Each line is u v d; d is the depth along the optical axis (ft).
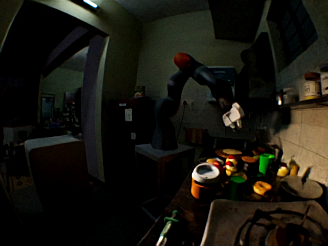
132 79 6.675
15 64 6.302
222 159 2.607
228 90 2.251
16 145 4.465
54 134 8.778
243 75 4.720
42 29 4.433
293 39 1.718
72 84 14.358
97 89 5.027
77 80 14.992
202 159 2.589
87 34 4.819
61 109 13.304
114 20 4.649
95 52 5.089
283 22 1.870
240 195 0.996
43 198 1.907
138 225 3.357
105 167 5.312
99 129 5.086
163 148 3.417
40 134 7.978
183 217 0.994
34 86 9.344
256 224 0.520
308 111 1.288
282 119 2.295
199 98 5.686
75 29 5.175
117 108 5.097
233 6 2.737
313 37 0.970
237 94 4.985
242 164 2.260
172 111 3.480
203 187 1.089
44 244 1.359
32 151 1.842
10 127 5.118
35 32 4.321
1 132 5.595
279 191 1.017
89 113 5.355
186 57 2.712
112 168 5.512
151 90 6.662
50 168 2.261
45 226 2.014
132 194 5.149
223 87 2.186
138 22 6.281
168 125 3.429
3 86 5.497
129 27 5.702
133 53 6.427
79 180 3.080
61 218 2.239
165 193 4.685
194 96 5.773
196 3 4.617
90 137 5.433
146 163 5.358
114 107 5.169
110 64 5.099
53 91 11.890
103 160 5.208
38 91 8.837
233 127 2.374
